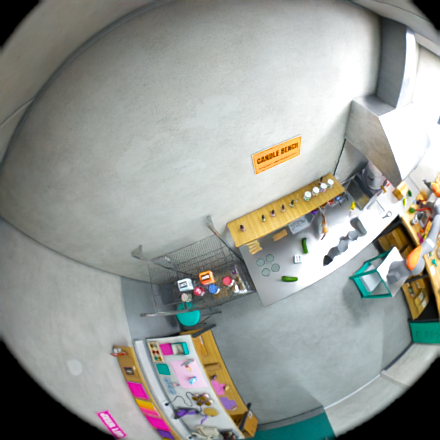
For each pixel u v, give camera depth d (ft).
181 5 0.754
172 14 0.810
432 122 1.971
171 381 2.641
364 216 3.832
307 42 1.291
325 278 5.867
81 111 1.147
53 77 0.679
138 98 1.364
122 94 1.255
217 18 0.957
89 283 3.173
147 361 2.906
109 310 3.278
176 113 1.662
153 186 2.343
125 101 1.325
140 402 1.231
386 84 1.679
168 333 4.988
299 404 2.223
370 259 5.018
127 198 2.316
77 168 1.580
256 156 2.569
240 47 1.268
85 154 1.516
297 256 4.133
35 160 1.122
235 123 2.020
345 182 4.798
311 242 4.399
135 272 4.726
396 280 2.627
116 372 1.776
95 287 3.308
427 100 1.721
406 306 3.084
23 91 0.353
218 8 0.865
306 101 2.030
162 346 3.461
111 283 4.029
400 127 1.751
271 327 5.357
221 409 1.779
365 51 1.346
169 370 2.933
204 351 4.513
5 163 0.742
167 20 0.847
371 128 2.069
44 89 0.690
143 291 5.332
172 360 3.177
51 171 1.376
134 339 3.334
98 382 1.035
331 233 4.332
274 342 4.896
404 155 1.739
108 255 3.387
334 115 2.390
